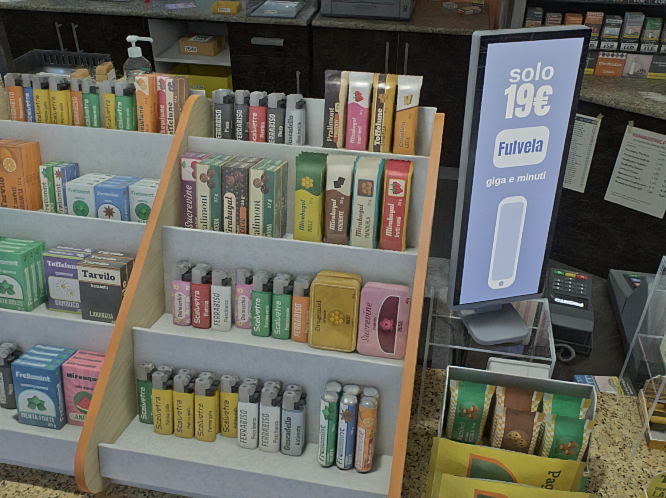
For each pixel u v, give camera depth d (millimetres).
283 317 798
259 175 799
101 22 3277
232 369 761
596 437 823
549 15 2321
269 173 795
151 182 882
